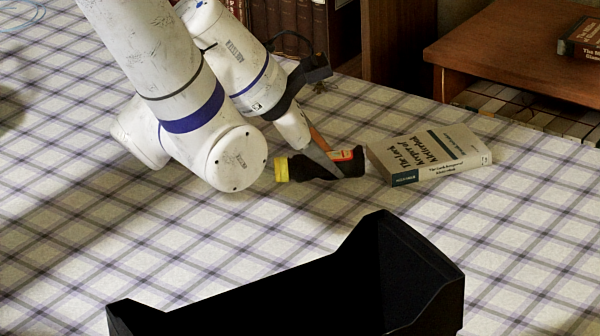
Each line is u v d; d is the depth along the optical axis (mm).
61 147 2191
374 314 1542
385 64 2611
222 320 1426
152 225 1958
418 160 2042
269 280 1436
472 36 2355
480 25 2397
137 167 2118
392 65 2635
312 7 2629
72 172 2113
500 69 2231
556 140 2129
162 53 1581
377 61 2583
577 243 1856
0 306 1787
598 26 2301
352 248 1479
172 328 1395
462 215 1940
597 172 2031
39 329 1736
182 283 1818
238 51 1835
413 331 1349
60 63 2494
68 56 2522
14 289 1823
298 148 1938
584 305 1723
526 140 2134
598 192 1977
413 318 1463
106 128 2245
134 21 1539
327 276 1477
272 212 1974
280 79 1899
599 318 1696
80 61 2498
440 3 2717
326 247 1882
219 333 1431
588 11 2435
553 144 2117
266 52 1886
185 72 1613
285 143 2165
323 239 1901
